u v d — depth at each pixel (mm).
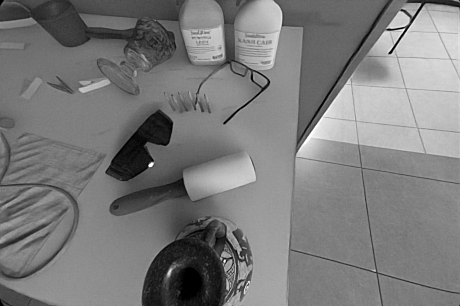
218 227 133
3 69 455
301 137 941
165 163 304
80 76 426
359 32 454
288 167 286
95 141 335
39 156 326
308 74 591
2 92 415
